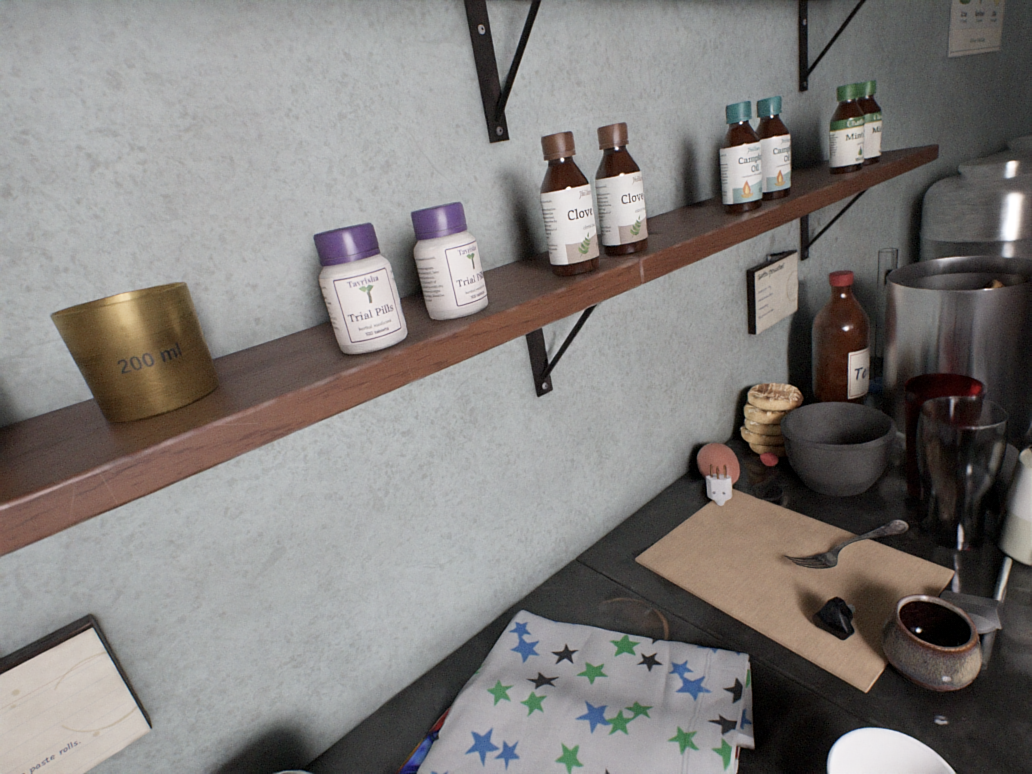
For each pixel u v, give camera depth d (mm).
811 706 537
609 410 802
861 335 934
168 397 343
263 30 455
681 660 594
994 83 1700
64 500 277
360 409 560
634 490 869
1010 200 1171
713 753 481
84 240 404
